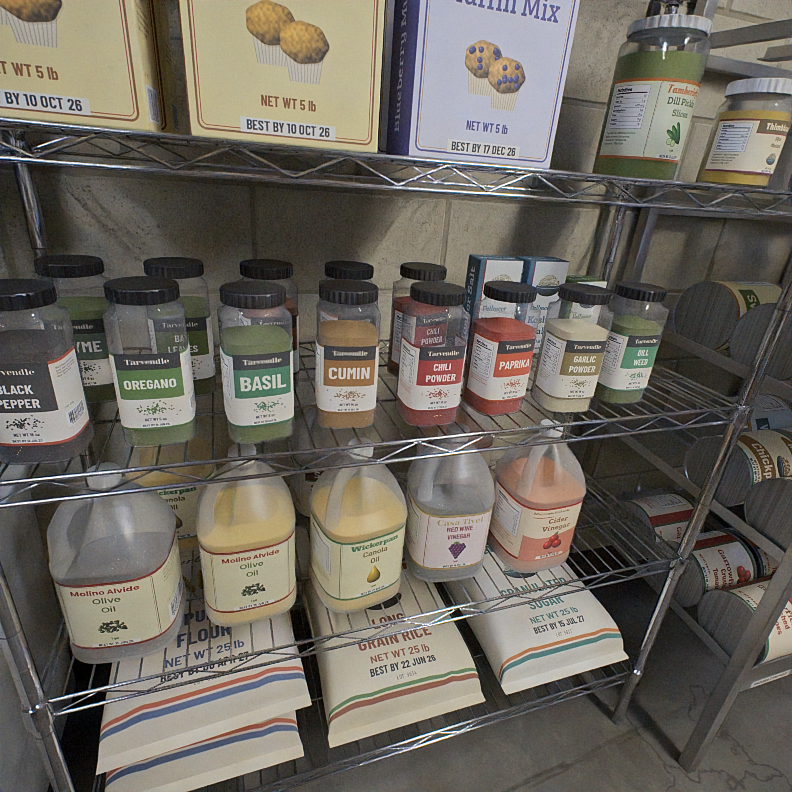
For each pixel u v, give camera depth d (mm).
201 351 742
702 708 1348
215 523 761
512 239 1146
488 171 716
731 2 1079
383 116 724
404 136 586
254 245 976
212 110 506
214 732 847
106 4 444
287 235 985
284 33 497
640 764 1205
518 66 582
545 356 811
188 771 890
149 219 898
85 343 684
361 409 700
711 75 1134
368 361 672
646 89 859
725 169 749
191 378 637
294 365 803
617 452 1576
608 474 1608
